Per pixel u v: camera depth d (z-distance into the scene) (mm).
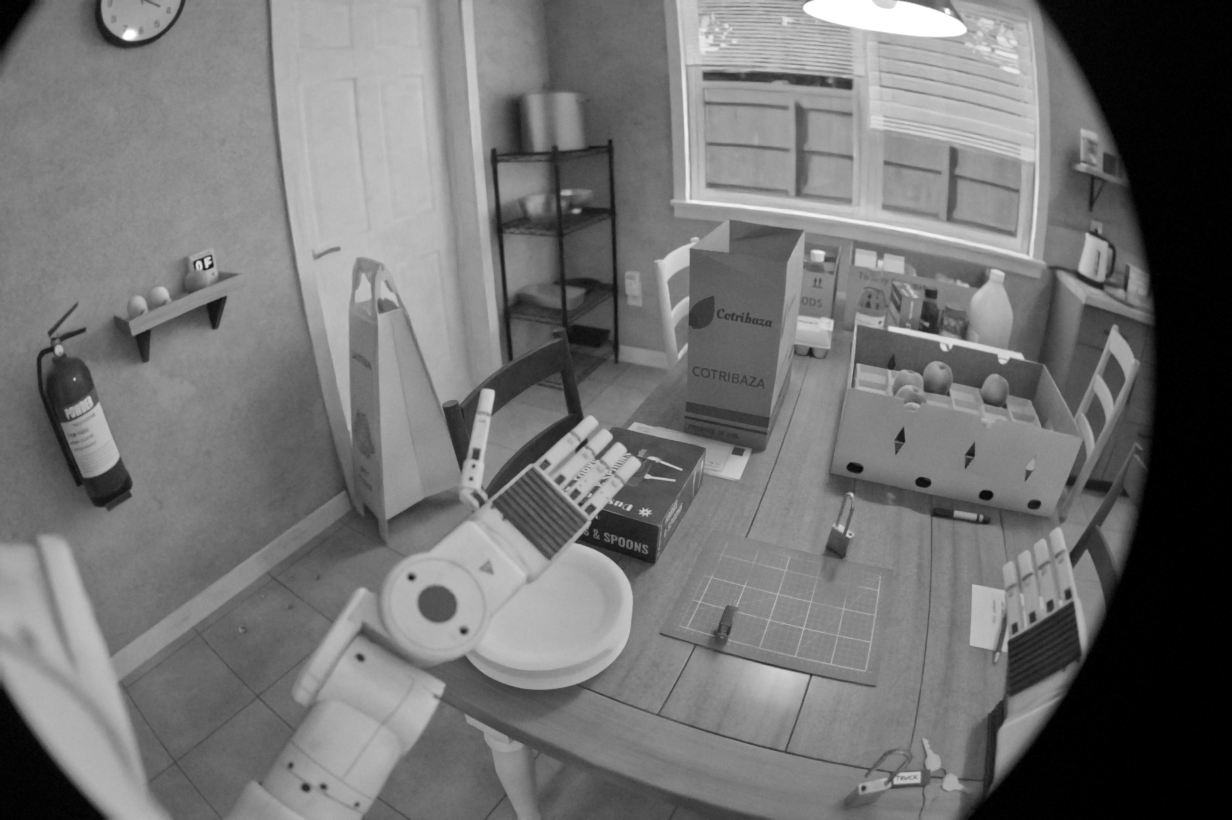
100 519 1210
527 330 3026
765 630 622
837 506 822
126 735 129
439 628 367
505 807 1012
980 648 489
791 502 851
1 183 805
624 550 785
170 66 1155
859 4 827
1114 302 1222
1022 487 680
